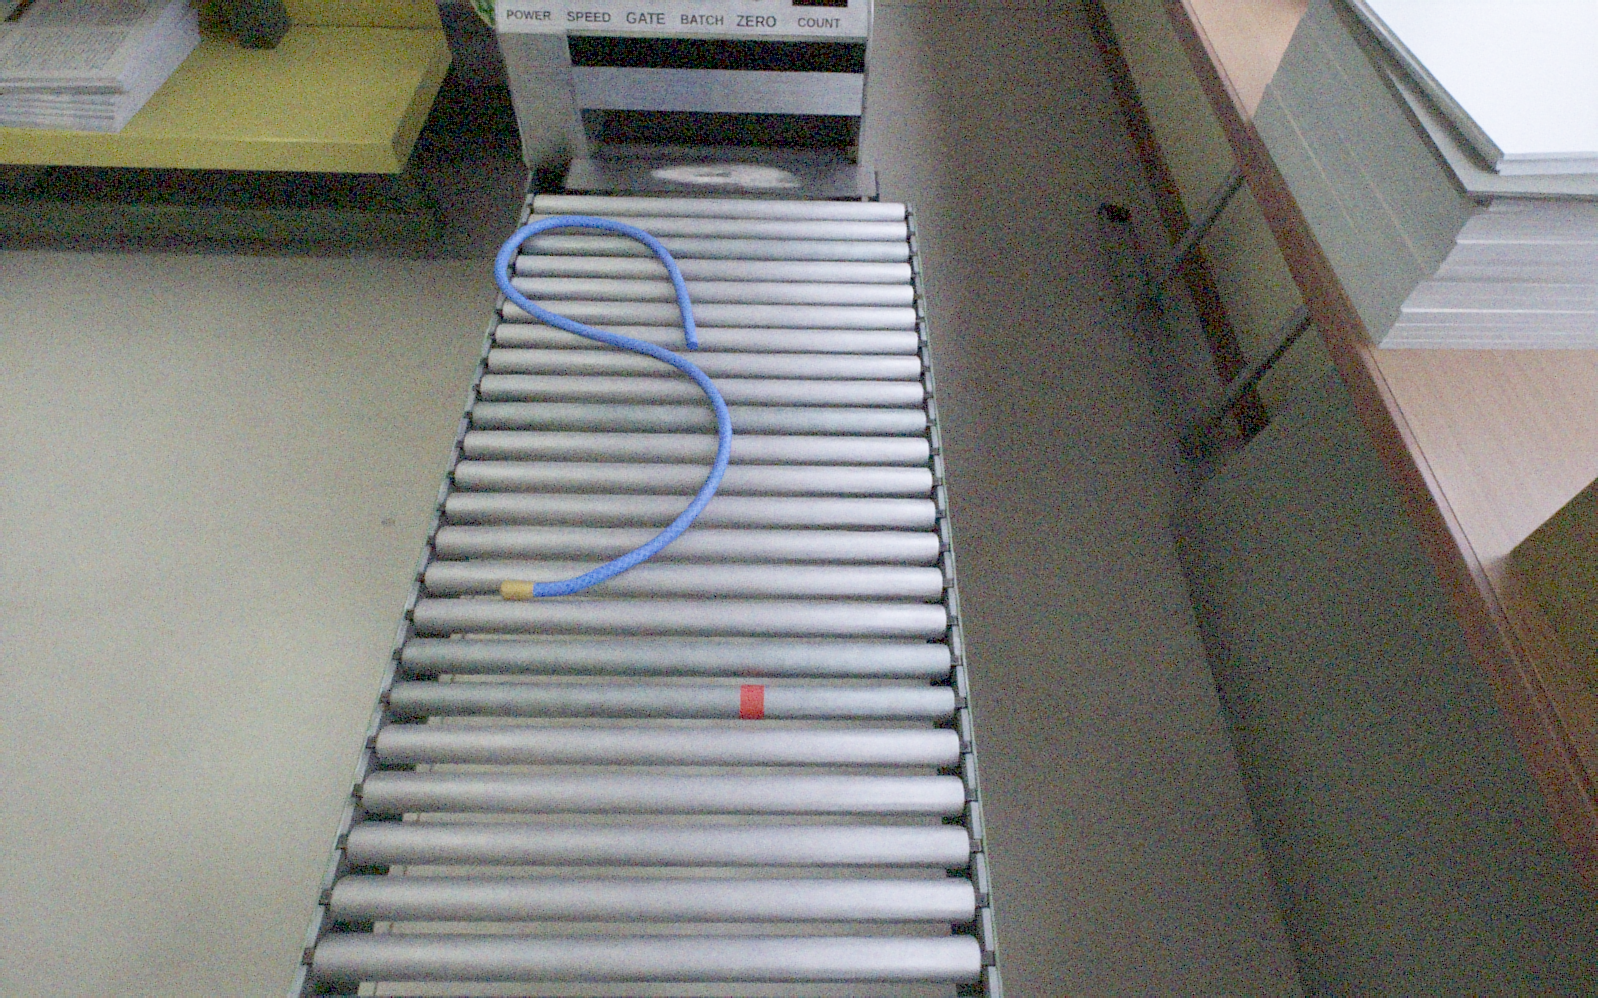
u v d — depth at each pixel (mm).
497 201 1926
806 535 777
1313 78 964
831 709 688
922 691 695
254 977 1050
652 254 1004
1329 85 935
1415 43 815
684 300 931
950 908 604
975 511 1476
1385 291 842
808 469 820
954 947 589
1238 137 1087
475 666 703
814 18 974
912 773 1215
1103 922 1110
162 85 1590
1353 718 1065
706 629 729
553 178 1196
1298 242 954
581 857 620
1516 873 861
